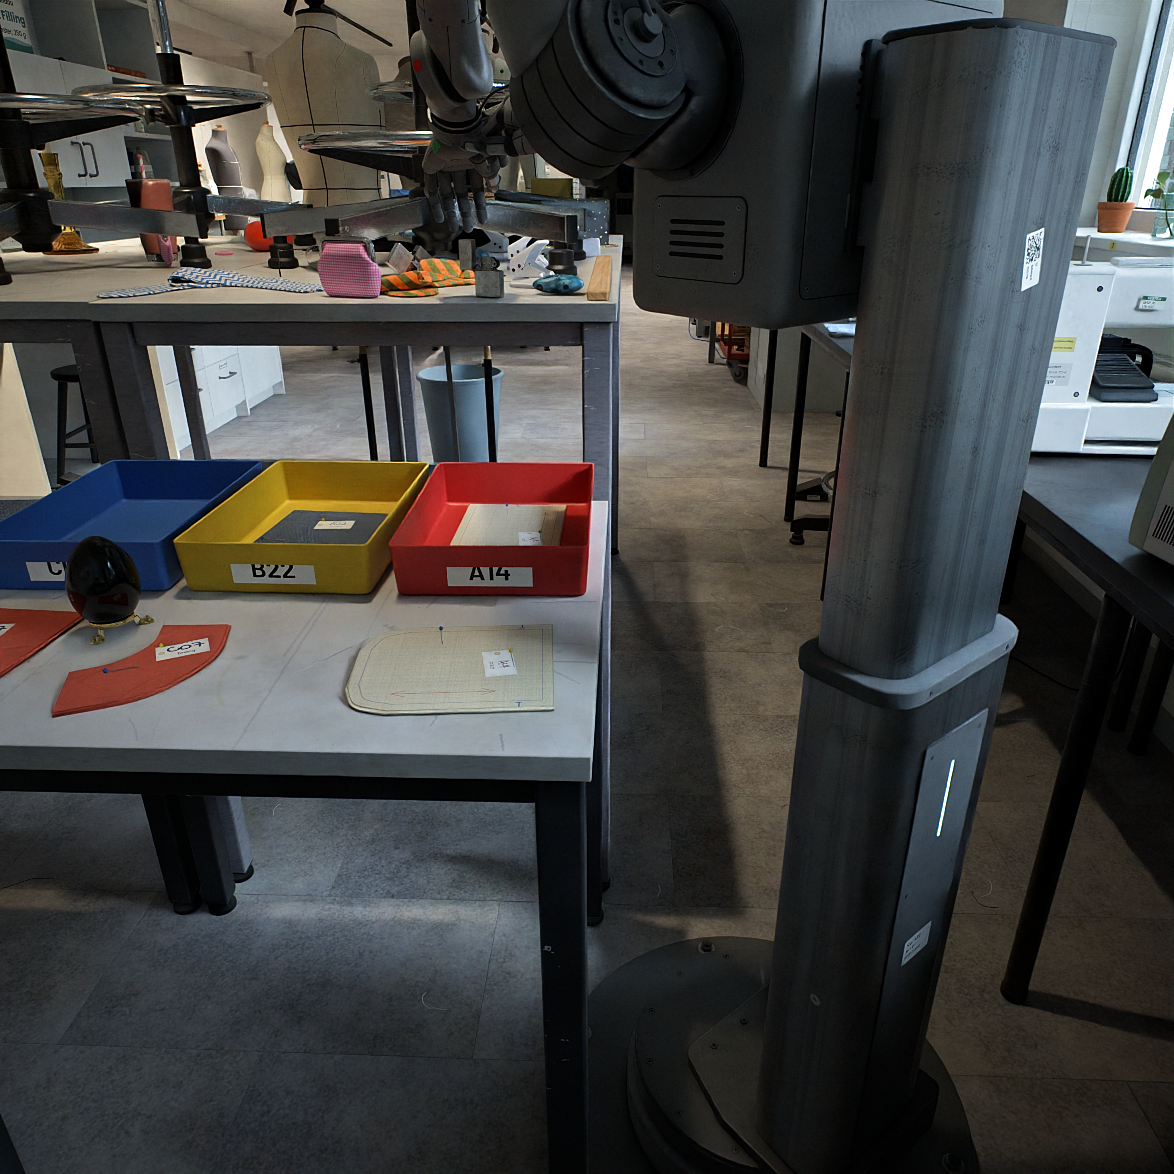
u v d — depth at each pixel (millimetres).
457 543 1059
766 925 1489
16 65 3481
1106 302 1303
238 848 1553
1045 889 1251
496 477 1191
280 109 2622
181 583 978
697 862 1628
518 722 723
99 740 702
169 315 1169
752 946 1388
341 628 877
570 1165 894
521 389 5348
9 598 945
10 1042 1294
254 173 9376
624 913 1515
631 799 1795
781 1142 968
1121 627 1078
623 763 1906
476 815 1752
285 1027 1314
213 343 1196
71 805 1787
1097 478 1303
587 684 777
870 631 707
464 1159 1135
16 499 1242
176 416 3998
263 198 8915
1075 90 590
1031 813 1748
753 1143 993
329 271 1192
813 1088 901
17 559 943
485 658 809
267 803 1789
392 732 710
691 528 3193
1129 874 1594
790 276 642
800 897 837
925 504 652
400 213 1458
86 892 1567
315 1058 1267
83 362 1226
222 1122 1182
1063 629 2462
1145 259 1312
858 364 653
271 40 9629
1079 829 1705
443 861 1634
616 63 558
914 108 569
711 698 2143
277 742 699
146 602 934
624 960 1424
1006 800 1786
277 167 8848
